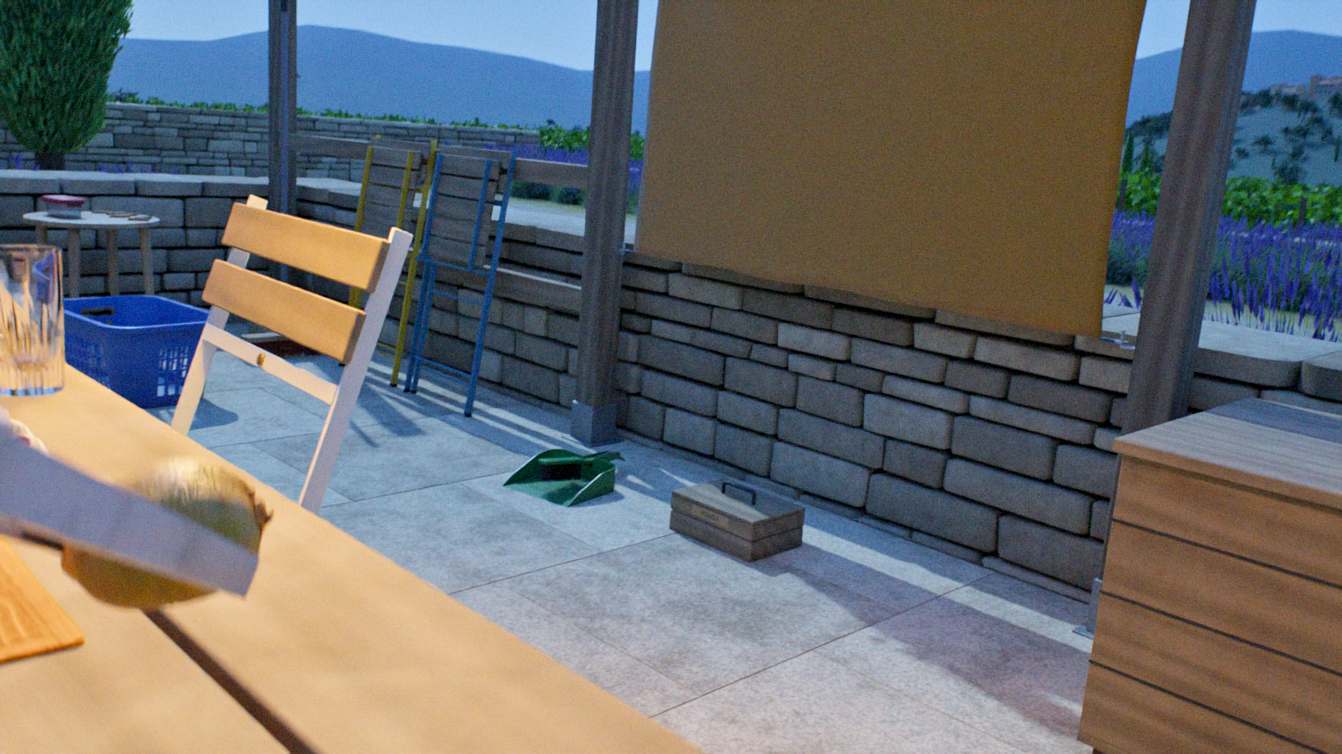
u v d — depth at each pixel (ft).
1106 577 5.794
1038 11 7.626
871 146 8.704
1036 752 6.042
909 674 6.838
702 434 10.830
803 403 9.875
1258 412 6.493
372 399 12.469
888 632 7.413
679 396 11.002
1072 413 8.075
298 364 13.906
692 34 9.958
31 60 32.812
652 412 11.303
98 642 1.431
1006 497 8.518
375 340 3.739
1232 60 6.683
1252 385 7.313
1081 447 8.150
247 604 1.571
